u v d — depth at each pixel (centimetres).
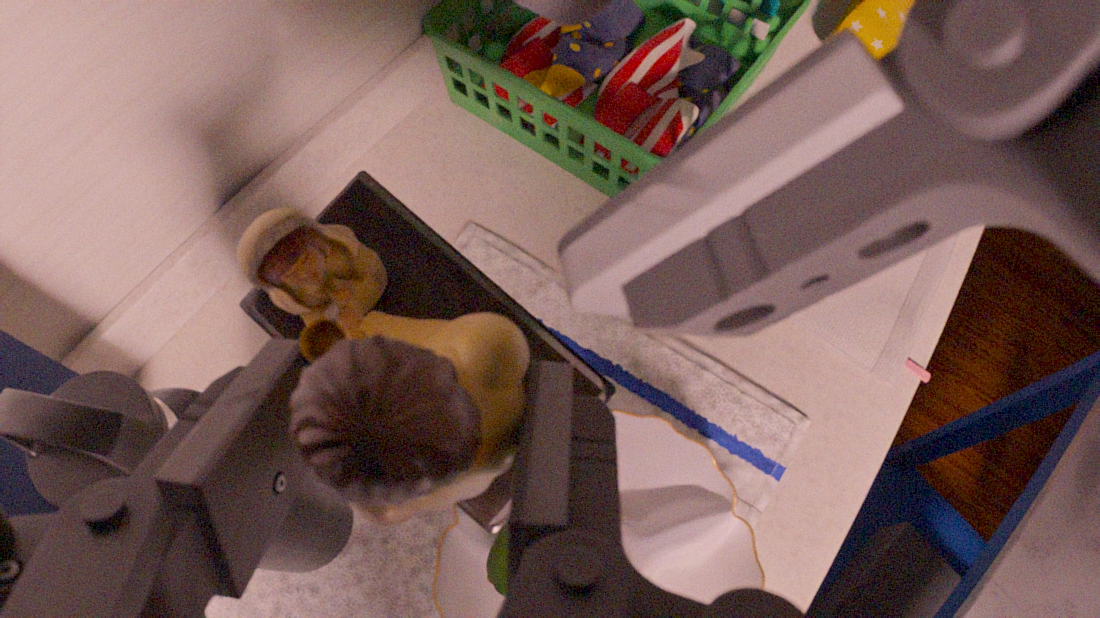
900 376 49.3
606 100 58.0
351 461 5.4
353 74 51.2
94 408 18.1
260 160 48.0
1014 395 84.1
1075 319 154.1
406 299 20.5
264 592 40.5
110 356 43.7
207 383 47.1
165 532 6.6
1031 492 57.9
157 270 44.5
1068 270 160.9
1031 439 139.3
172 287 45.6
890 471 113.7
